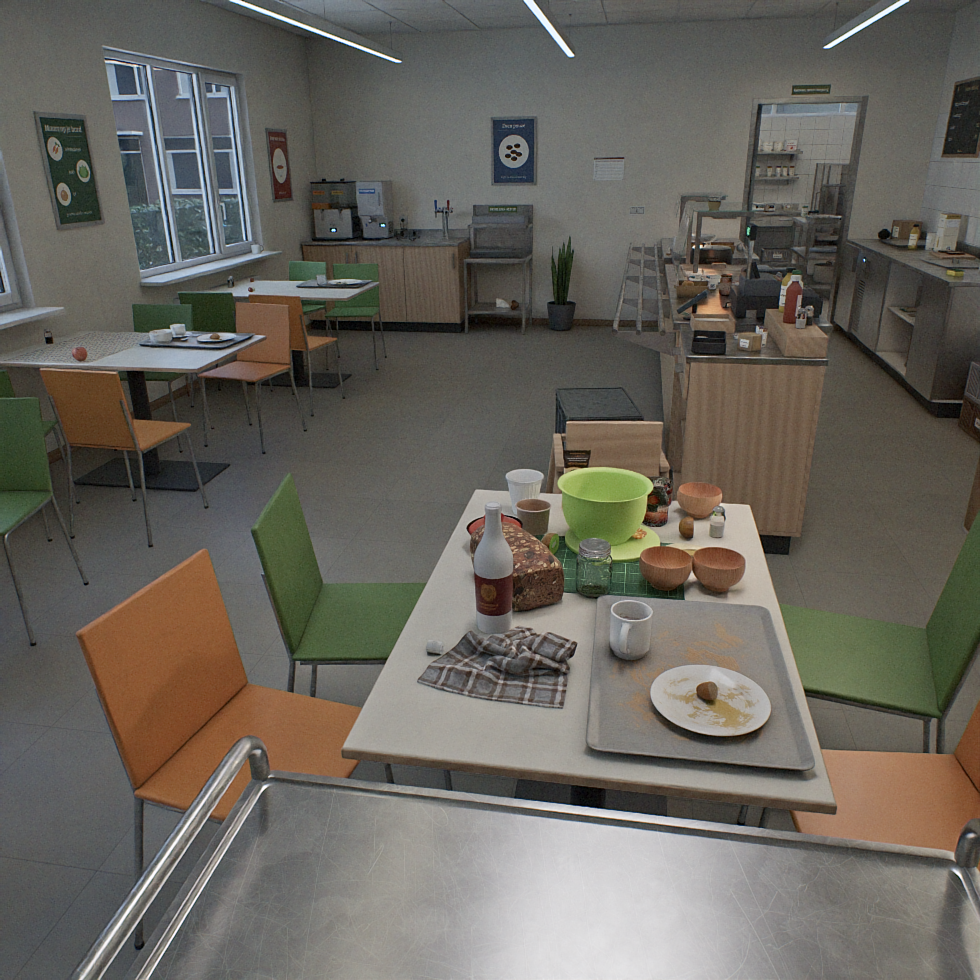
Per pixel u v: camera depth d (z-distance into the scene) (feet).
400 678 5.224
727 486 11.796
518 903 3.011
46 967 6.072
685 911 2.971
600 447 8.540
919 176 25.320
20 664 9.751
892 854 3.181
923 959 2.783
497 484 14.933
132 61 18.483
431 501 14.230
